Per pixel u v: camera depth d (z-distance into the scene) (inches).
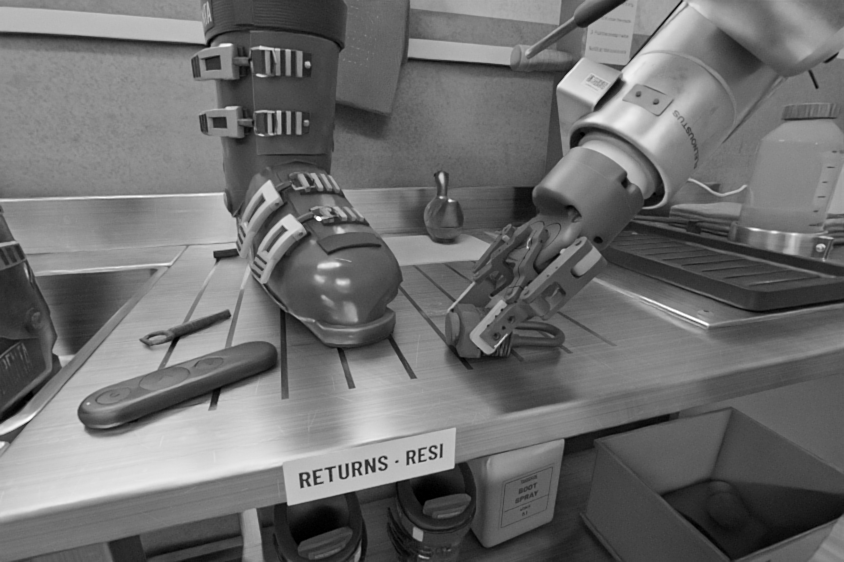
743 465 37.69
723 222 31.71
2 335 16.30
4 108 23.63
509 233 15.45
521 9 30.66
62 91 24.18
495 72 31.53
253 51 14.08
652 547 29.46
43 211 24.66
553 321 15.85
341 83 25.20
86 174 25.80
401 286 19.71
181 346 13.64
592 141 12.86
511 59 27.20
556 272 10.96
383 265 13.85
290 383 11.57
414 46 28.67
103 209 25.56
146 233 26.69
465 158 32.97
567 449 47.54
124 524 8.06
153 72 25.21
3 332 16.32
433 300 17.94
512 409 10.49
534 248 12.30
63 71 23.92
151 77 25.26
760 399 40.45
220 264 23.20
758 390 13.19
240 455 8.83
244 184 16.99
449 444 9.90
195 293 18.59
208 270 22.07
